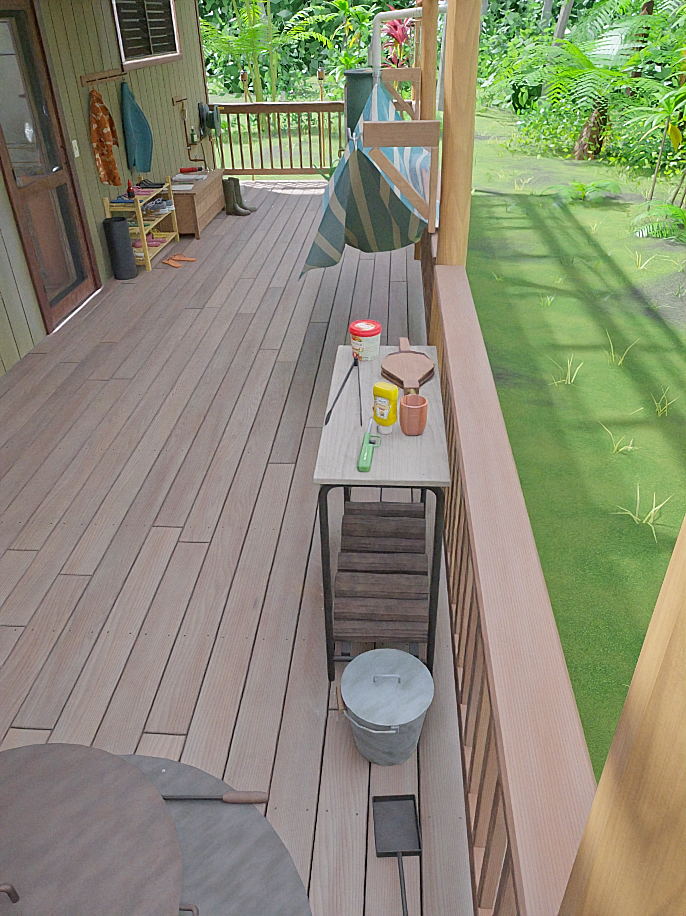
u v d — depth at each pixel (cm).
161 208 635.8
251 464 336.1
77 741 208.5
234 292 548.6
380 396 190.5
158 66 695.7
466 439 170.8
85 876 131.8
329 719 213.0
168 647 239.0
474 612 176.0
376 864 176.3
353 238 405.5
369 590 224.2
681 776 43.4
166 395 400.2
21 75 467.7
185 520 299.8
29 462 342.3
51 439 360.8
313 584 263.9
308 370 424.2
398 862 173.9
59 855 134.8
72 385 414.1
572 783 94.1
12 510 308.7
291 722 212.4
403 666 198.4
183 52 775.2
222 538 288.6
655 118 679.1
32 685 227.5
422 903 168.9
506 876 118.0
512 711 104.0
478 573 130.0
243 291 550.1
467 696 194.1
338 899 169.5
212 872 175.2
